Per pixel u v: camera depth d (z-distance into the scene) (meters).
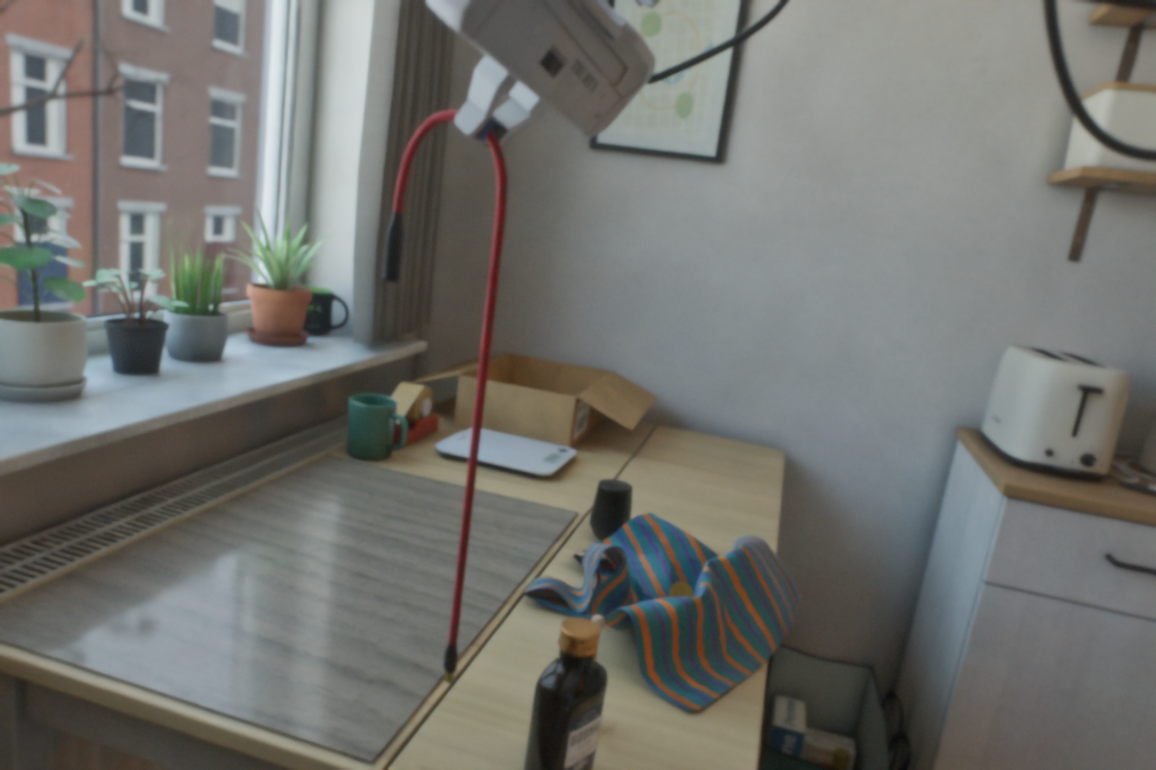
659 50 1.725
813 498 1.819
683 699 0.794
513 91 0.545
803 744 1.772
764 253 1.753
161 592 0.855
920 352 1.703
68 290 1.014
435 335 1.996
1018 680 1.348
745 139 1.721
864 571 1.817
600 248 1.848
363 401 1.400
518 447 1.486
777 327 1.774
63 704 0.773
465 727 0.712
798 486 1.823
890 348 1.718
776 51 1.674
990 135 1.596
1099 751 1.334
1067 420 1.361
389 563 0.995
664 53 1.724
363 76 1.673
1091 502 1.264
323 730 0.677
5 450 0.846
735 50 1.679
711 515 1.324
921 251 1.668
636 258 1.830
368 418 1.337
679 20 1.703
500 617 0.909
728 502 1.399
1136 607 1.280
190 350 1.309
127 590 0.850
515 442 1.514
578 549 1.120
